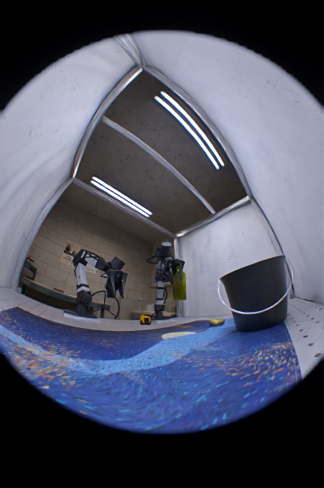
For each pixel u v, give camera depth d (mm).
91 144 1094
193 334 368
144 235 2878
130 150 1252
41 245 1241
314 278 161
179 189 1786
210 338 285
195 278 1183
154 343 277
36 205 442
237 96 135
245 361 92
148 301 2375
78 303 469
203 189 1765
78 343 157
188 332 410
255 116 154
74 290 1418
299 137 69
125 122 936
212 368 105
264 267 286
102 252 2112
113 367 106
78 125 378
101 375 72
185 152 1286
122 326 489
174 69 161
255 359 83
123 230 2705
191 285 1181
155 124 988
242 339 200
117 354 165
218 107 290
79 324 322
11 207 202
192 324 594
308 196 140
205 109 423
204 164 1407
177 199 1958
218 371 90
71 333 199
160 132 1074
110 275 462
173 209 2155
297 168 143
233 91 125
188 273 1280
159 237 2950
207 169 1469
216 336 293
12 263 269
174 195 1888
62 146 387
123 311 1867
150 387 66
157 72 232
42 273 1110
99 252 2061
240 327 279
